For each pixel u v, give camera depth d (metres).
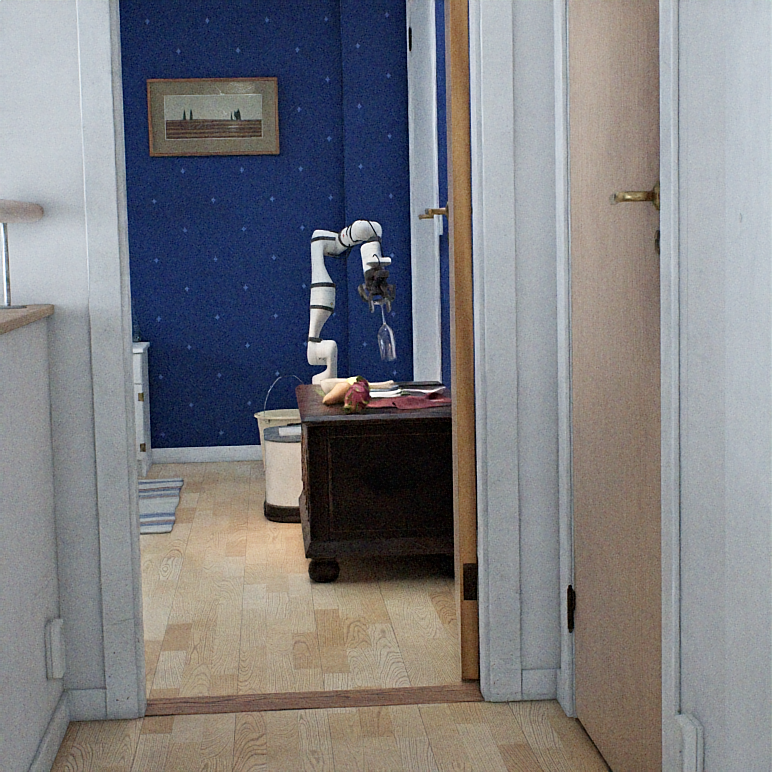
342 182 6.908
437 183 5.717
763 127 1.887
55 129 3.179
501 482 3.315
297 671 3.635
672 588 2.359
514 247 3.265
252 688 3.508
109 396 3.231
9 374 2.731
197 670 3.662
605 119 2.785
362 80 6.751
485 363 3.295
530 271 3.286
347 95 6.752
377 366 6.885
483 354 3.296
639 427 2.598
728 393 2.065
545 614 3.366
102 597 3.274
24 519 2.847
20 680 2.749
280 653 3.793
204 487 6.288
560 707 3.320
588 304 2.981
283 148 6.873
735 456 2.042
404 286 6.858
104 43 3.157
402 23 6.739
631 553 2.684
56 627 3.053
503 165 3.245
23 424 2.869
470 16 3.279
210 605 4.297
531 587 3.357
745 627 2.021
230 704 3.380
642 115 2.513
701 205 2.183
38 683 2.954
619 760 2.829
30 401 2.961
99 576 3.281
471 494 3.459
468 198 3.390
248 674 3.620
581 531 3.115
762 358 1.918
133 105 6.803
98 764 3.028
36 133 3.177
